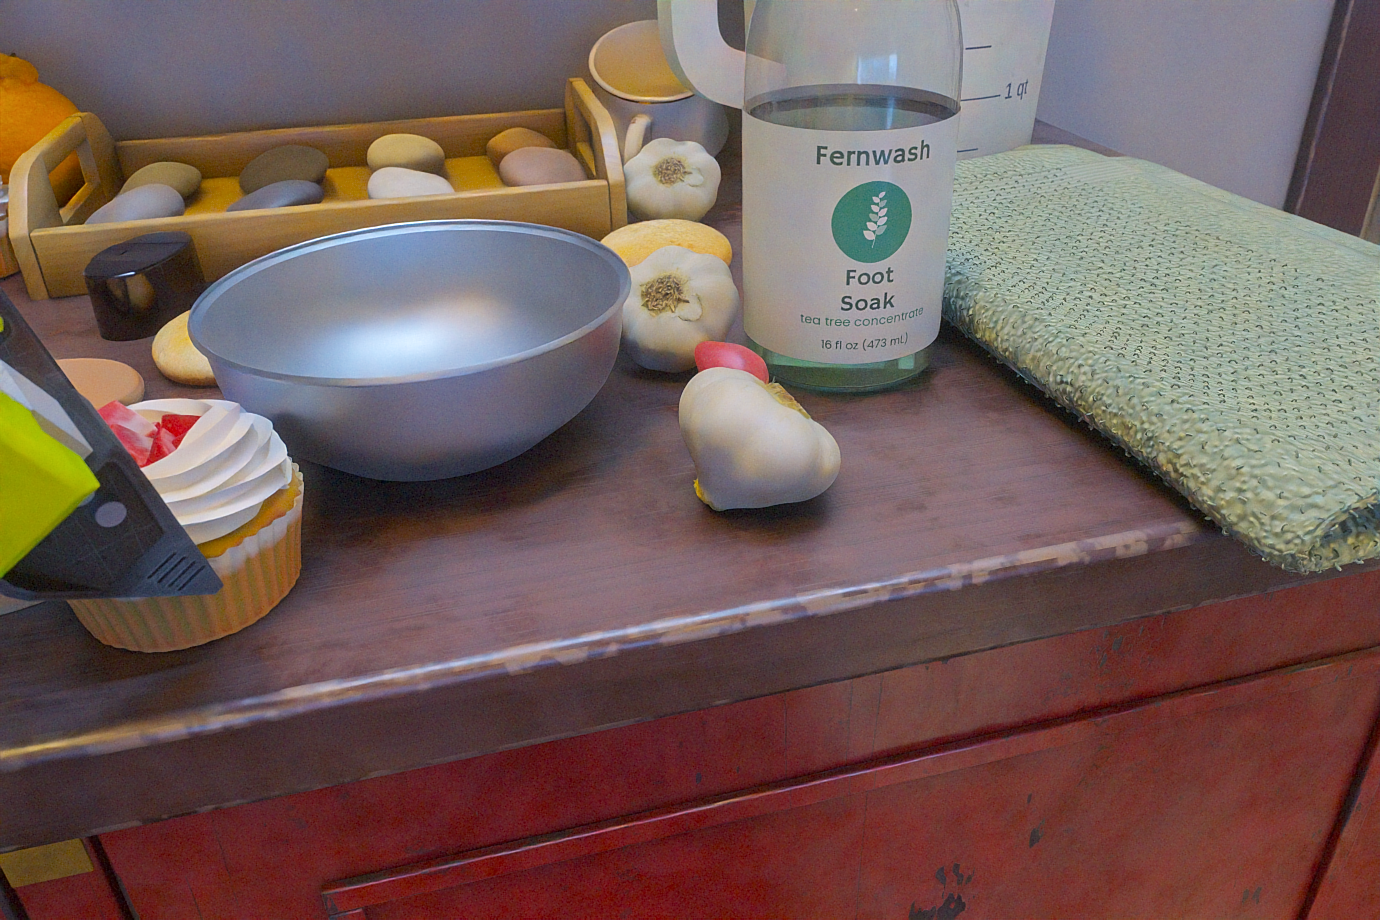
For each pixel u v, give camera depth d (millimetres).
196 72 642
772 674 290
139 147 609
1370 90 844
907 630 295
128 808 256
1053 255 444
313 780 267
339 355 393
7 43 610
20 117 561
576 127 619
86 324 457
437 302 412
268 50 646
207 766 256
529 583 292
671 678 281
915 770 349
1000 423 363
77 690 259
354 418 297
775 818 349
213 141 616
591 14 684
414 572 297
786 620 282
